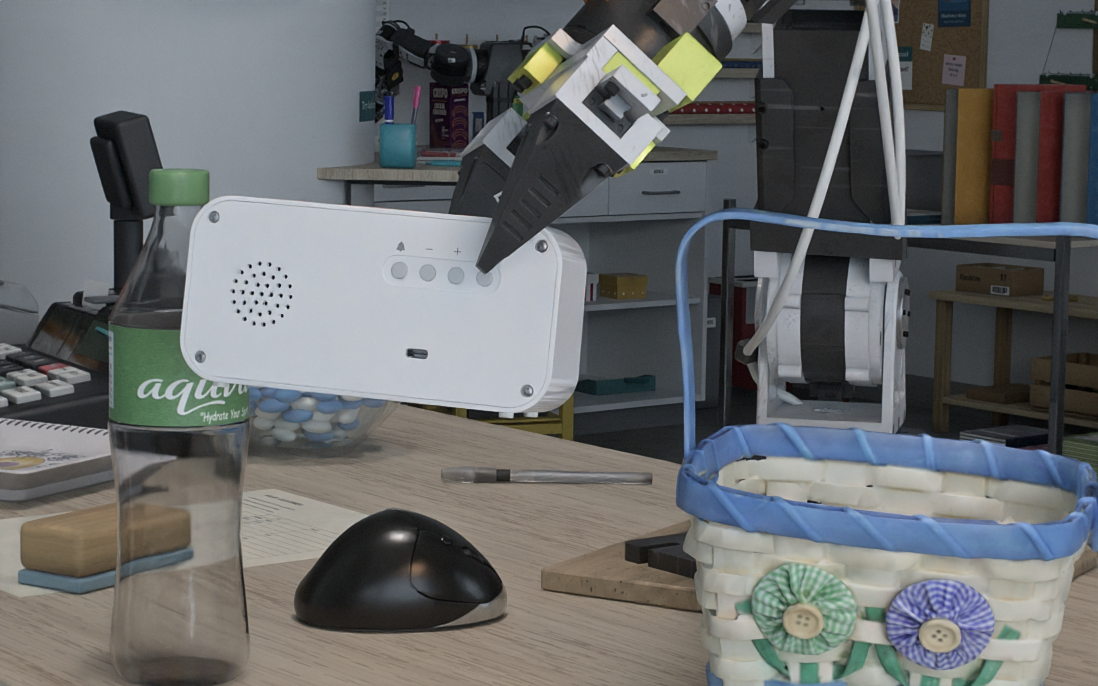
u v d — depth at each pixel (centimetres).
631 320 858.4
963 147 582.2
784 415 144.6
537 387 101.7
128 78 471.2
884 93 128.7
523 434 199.6
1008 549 107.5
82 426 190.8
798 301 140.4
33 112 474.8
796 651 111.5
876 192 137.6
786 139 137.5
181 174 119.2
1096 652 130.9
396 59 748.4
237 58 476.4
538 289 101.8
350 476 179.4
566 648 130.1
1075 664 128.3
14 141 477.2
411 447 192.5
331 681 122.7
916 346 881.5
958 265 820.2
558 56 104.4
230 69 476.0
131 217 229.7
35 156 475.7
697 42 100.3
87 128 472.5
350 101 499.3
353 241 103.7
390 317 103.3
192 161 475.2
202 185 119.9
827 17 138.0
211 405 119.1
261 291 104.6
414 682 122.8
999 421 842.3
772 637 111.4
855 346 140.7
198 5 472.1
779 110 136.9
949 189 586.9
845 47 134.9
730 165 913.9
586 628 134.6
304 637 131.5
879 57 126.7
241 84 477.4
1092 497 112.3
